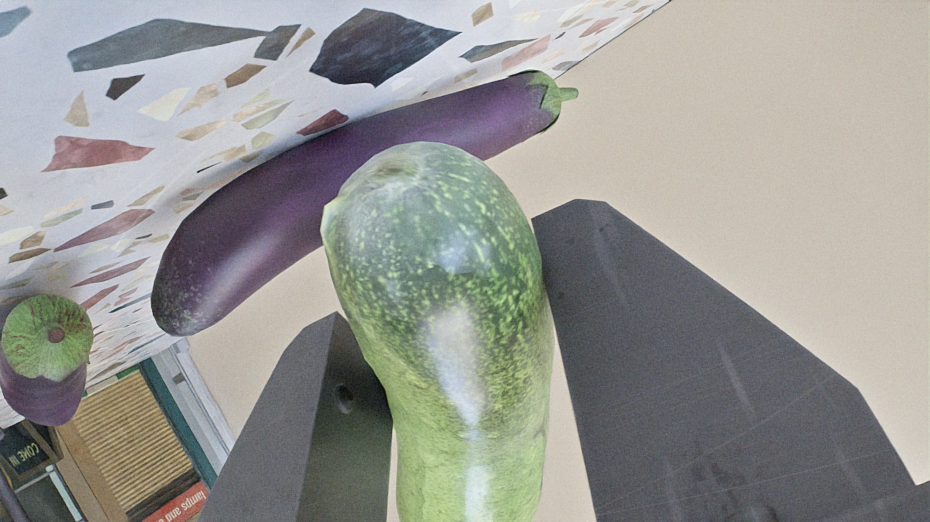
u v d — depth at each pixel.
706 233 0.376
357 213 0.083
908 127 0.291
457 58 0.236
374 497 0.111
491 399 0.101
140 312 0.423
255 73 0.152
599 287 0.091
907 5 0.272
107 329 0.413
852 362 0.347
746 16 0.320
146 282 0.332
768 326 0.071
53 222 0.169
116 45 0.106
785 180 0.338
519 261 0.089
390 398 0.121
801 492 0.056
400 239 0.080
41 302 0.192
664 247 0.090
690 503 0.061
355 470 0.110
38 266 0.198
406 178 0.083
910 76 0.282
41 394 0.237
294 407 0.112
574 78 0.393
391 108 0.257
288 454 0.103
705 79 0.345
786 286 0.357
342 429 0.112
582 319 0.088
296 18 0.135
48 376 0.191
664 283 0.085
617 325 0.084
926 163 0.291
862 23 0.287
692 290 0.081
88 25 0.095
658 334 0.079
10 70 0.093
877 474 0.053
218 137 0.181
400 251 0.080
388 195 0.082
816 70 0.309
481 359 0.092
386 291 0.082
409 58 0.206
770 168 0.341
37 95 0.105
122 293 0.324
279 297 0.689
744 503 0.058
